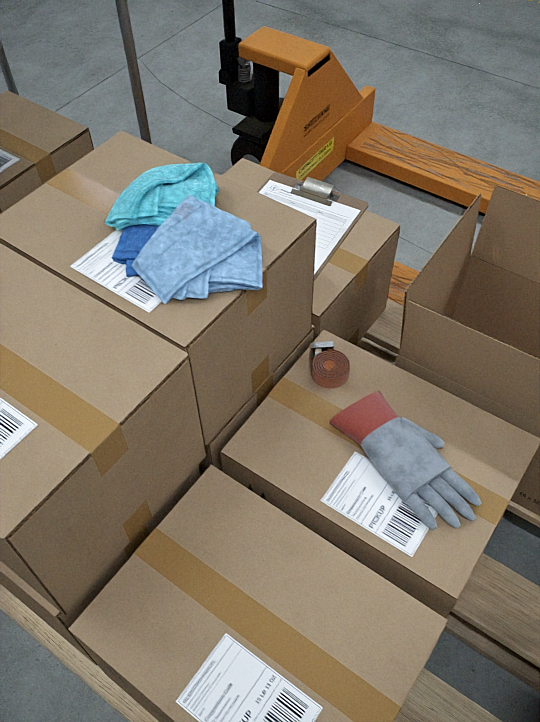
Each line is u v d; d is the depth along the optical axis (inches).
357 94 78.72
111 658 34.56
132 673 34.09
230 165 85.40
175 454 38.00
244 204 40.95
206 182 39.59
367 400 42.72
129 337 34.67
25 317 35.69
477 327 57.00
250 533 38.54
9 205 62.44
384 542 38.02
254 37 70.36
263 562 37.48
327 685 33.53
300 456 41.54
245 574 37.08
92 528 33.97
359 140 83.05
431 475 39.36
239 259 36.76
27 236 39.62
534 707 46.78
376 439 40.71
